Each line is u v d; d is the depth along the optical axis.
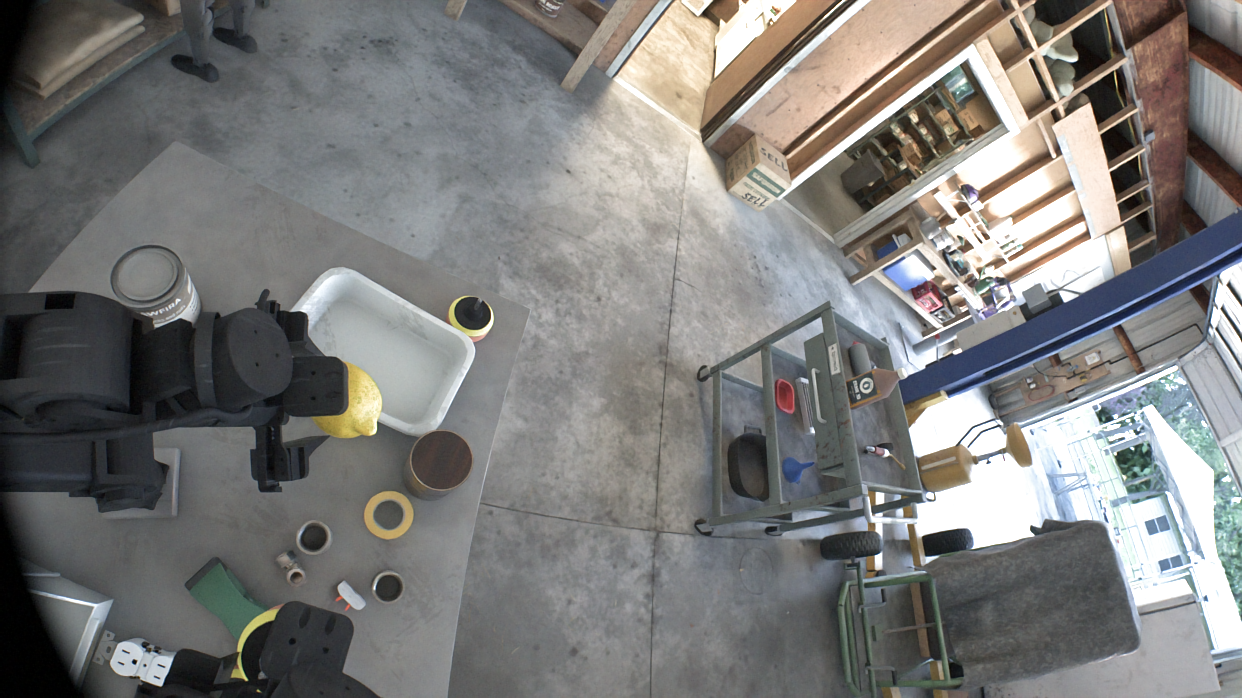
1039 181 3.874
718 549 1.709
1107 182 3.736
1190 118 3.352
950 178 3.854
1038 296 2.469
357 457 0.441
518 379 1.454
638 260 2.215
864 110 3.274
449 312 0.605
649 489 1.629
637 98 2.974
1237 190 2.980
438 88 1.705
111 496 0.166
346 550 0.381
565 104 2.351
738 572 1.715
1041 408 6.029
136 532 0.212
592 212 2.126
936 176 3.727
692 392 2.056
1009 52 2.824
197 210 0.372
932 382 2.857
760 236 3.308
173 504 0.249
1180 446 6.020
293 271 0.462
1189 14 2.519
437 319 0.568
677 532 1.616
